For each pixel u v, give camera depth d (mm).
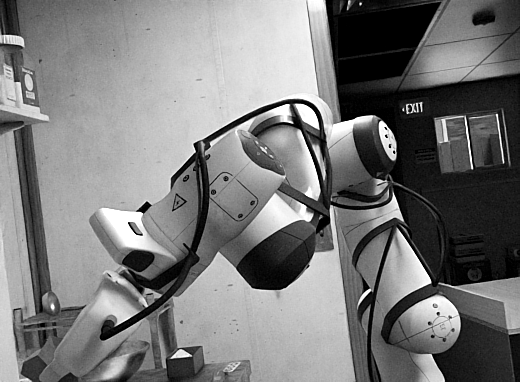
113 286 698
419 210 7090
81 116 2413
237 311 2345
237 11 2348
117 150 2397
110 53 2401
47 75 2429
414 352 1184
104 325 628
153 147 2382
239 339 2344
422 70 5812
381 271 1167
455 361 2472
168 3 2377
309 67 2318
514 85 6980
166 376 1983
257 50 2339
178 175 769
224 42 2353
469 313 2292
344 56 4801
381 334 1240
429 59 5314
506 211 6986
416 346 1151
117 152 2397
